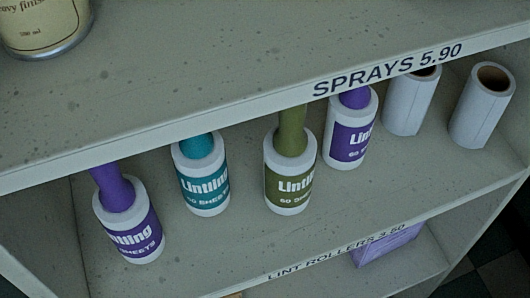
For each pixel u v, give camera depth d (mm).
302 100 284
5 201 323
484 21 304
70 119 259
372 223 525
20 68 285
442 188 549
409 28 299
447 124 605
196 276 492
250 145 590
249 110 274
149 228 456
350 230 521
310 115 616
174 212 538
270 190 501
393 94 555
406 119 569
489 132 555
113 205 416
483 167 564
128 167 574
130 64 284
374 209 535
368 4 314
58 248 424
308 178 483
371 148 585
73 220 521
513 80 515
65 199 514
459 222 756
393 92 554
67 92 272
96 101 267
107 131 254
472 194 545
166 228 526
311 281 811
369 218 529
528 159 555
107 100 267
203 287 485
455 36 295
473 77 518
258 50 288
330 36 295
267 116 617
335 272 820
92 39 298
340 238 515
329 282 809
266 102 274
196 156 453
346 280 810
